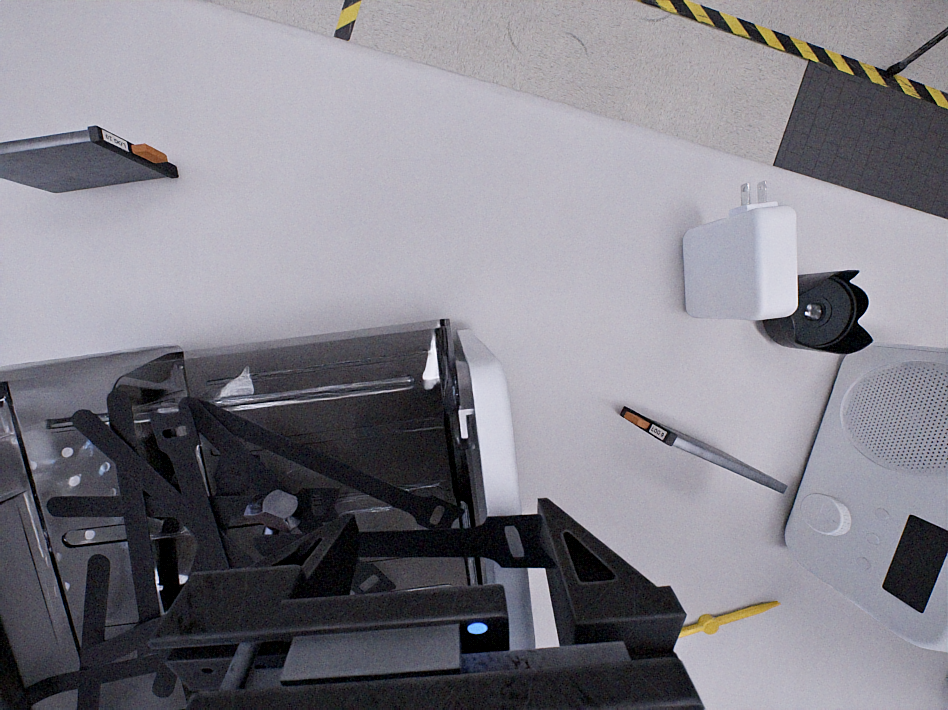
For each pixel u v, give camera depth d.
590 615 0.098
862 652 0.358
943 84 1.007
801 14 0.978
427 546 0.132
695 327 0.316
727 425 0.327
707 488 0.334
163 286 0.302
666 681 0.066
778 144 1.016
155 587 0.177
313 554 0.110
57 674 0.181
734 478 0.333
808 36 0.985
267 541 0.168
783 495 0.336
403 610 0.081
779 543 0.342
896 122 1.011
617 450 0.327
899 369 0.279
